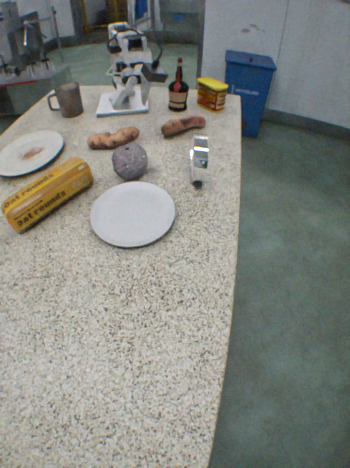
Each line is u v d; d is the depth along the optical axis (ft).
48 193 1.486
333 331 3.364
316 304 3.659
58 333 1.143
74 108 2.347
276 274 4.015
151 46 12.745
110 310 1.225
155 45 12.899
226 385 3.014
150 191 1.693
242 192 5.162
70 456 0.794
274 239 4.442
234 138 2.132
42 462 0.758
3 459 0.730
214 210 1.618
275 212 4.834
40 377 1.005
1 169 1.858
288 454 2.353
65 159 1.971
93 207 1.580
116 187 1.691
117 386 1.004
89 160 1.949
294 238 4.451
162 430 0.889
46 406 0.925
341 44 4.635
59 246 1.455
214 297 1.266
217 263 1.386
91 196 1.702
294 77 5.820
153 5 11.365
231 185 1.760
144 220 1.540
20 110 6.989
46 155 1.979
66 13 12.278
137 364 1.067
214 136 2.144
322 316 3.529
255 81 5.165
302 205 4.958
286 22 4.703
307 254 4.235
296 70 5.646
